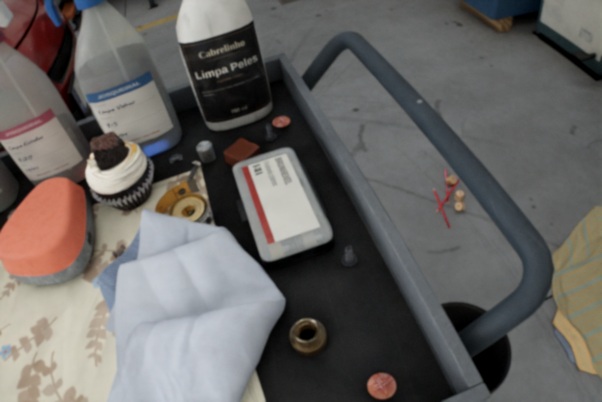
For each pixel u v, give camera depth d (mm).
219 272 380
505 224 304
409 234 1390
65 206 417
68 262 398
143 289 380
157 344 336
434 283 1259
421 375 312
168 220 410
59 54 1434
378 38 2229
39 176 497
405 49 2121
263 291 382
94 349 368
